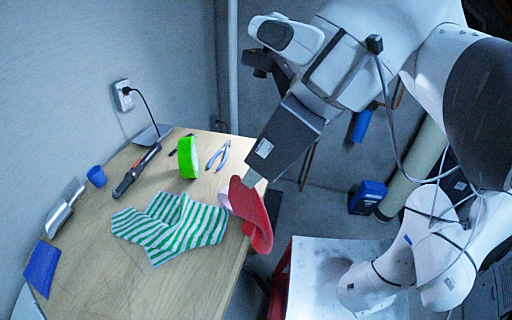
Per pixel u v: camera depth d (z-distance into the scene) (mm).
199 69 1018
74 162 386
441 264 115
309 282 417
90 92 395
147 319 188
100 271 233
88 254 253
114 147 558
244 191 318
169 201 405
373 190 1163
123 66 495
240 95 1320
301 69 120
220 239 326
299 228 1300
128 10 395
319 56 102
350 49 88
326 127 1268
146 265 272
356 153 1311
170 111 862
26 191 202
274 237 1242
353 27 79
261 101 1302
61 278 177
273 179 187
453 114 51
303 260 475
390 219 1220
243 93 1302
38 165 247
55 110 282
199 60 986
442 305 77
